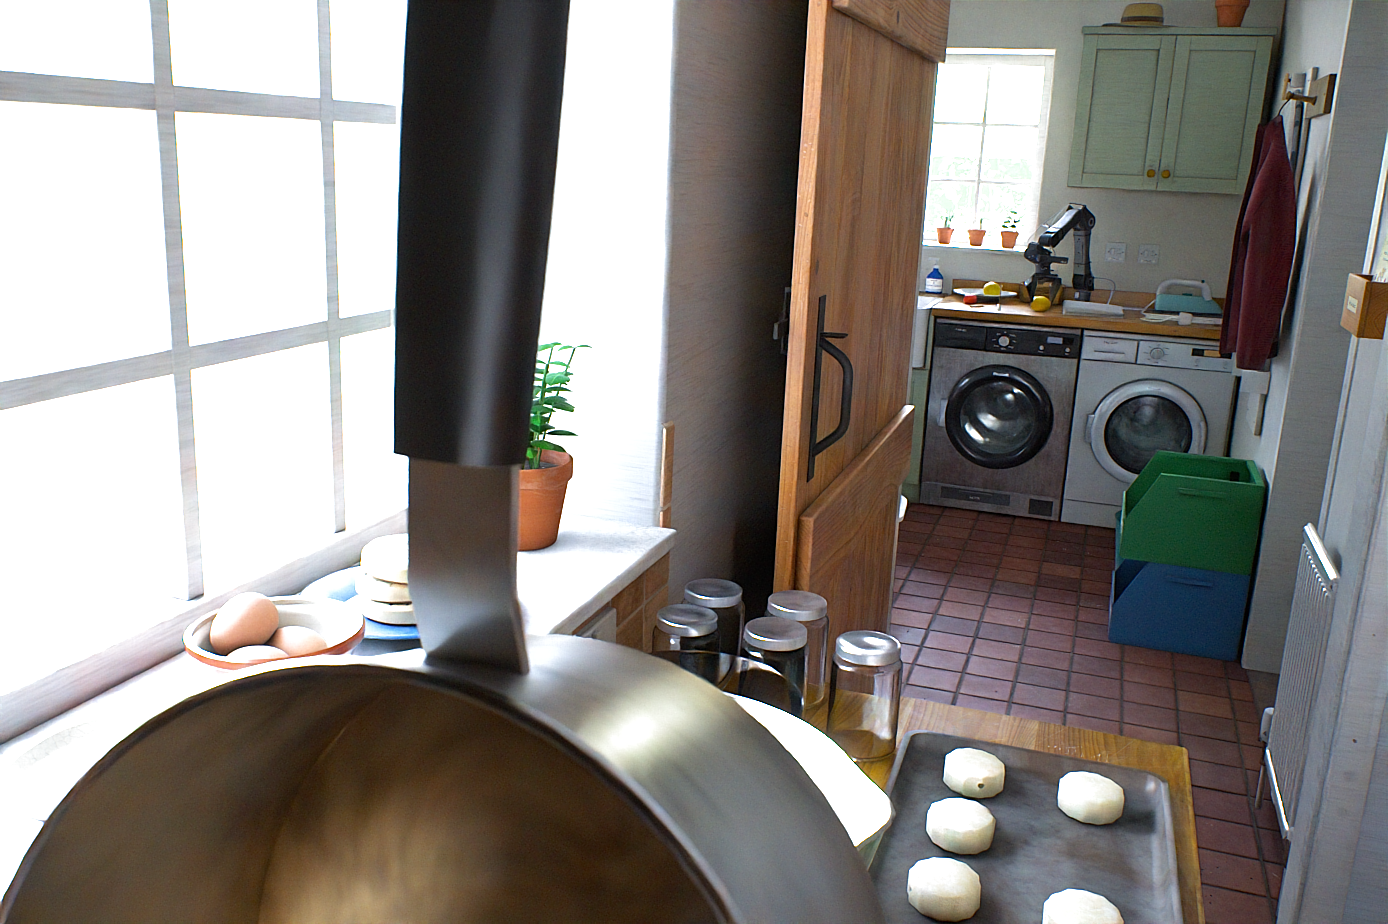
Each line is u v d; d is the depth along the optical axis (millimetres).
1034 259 5056
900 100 1822
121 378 945
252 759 262
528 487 1275
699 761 214
